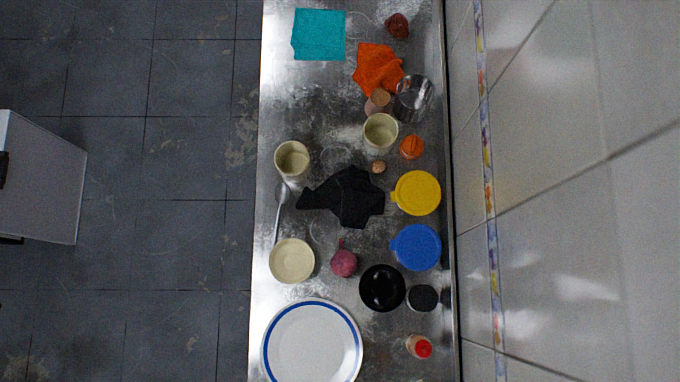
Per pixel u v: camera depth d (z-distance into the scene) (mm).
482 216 1054
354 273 1352
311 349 1303
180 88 2417
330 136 1439
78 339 2159
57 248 2247
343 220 1355
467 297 1180
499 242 940
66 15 2505
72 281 2214
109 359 2141
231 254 2239
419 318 1326
